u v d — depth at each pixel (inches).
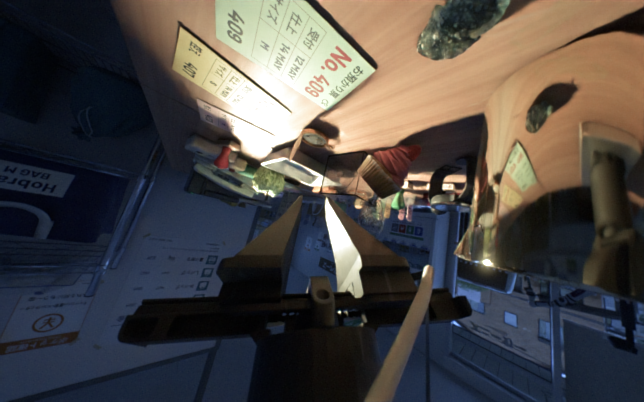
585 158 2.85
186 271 43.60
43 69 27.13
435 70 4.83
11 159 22.77
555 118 3.28
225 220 49.42
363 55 4.86
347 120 7.91
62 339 31.69
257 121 9.69
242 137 12.43
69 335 32.18
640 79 2.80
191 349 44.43
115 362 35.96
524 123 3.68
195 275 44.83
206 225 46.39
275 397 2.10
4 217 22.36
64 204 25.31
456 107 5.89
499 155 3.98
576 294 56.36
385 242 107.16
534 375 73.69
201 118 10.88
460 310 3.76
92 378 34.01
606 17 3.19
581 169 2.84
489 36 3.84
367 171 8.43
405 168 8.31
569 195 2.84
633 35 3.02
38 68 26.45
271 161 12.97
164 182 40.77
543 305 64.13
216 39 5.38
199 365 63.06
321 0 3.87
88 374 33.68
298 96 7.07
